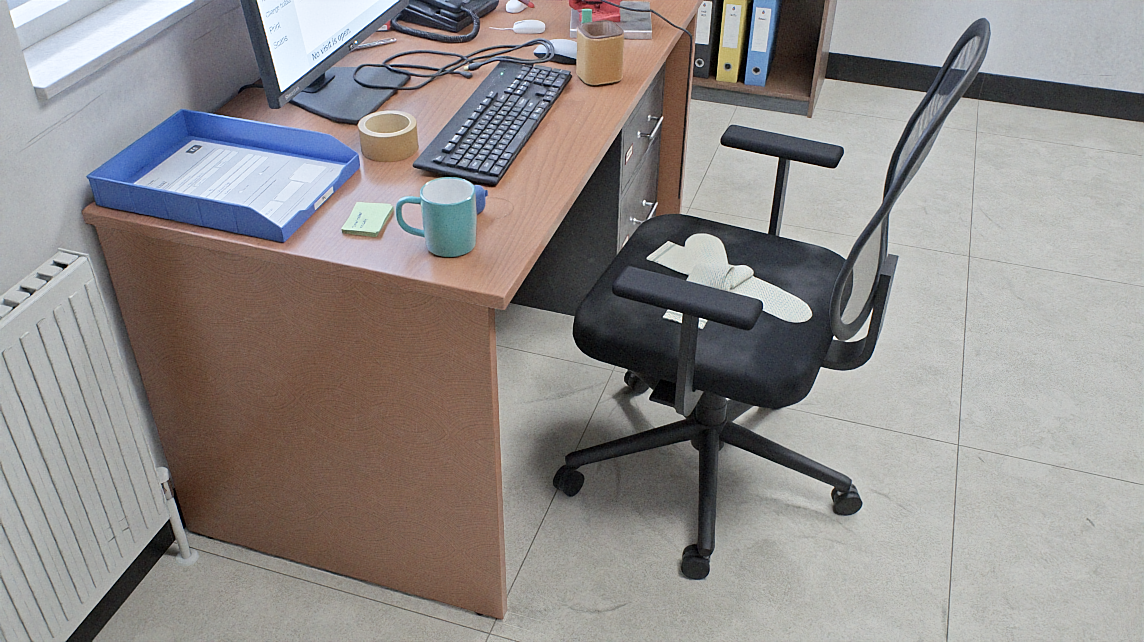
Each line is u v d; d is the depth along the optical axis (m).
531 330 2.699
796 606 2.020
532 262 1.612
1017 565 2.103
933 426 2.424
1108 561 2.113
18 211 1.591
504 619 1.992
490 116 1.915
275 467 1.934
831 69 3.896
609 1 2.283
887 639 1.962
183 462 2.017
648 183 2.783
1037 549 2.137
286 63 1.793
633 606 2.018
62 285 1.585
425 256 1.596
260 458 1.933
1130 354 2.639
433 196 1.602
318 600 2.024
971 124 3.636
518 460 2.327
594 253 2.612
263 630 1.968
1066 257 2.984
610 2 2.248
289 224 1.624
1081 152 3.481
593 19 2.277
